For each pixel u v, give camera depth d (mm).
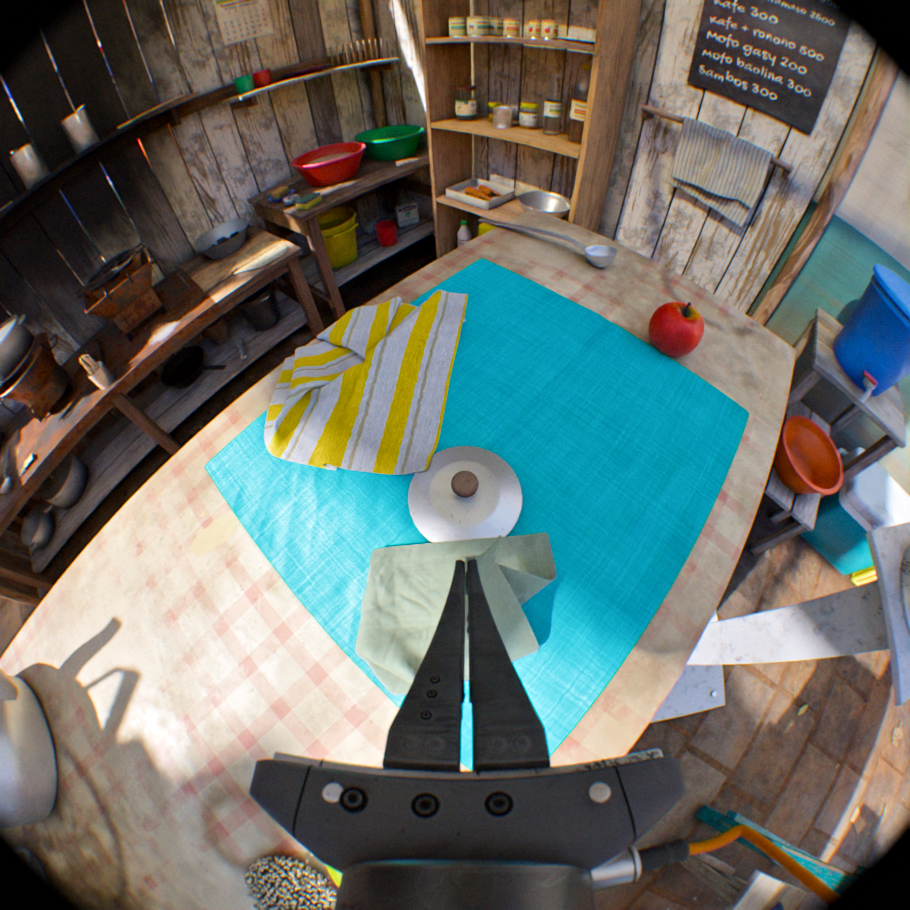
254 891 144
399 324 433
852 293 742
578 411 362
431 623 269
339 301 1626
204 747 213
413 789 71
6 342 650
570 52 813
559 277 479
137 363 1006
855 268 685
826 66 328
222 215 1356
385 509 318
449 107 1148
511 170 1396
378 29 1086
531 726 92
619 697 233
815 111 451
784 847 335
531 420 358
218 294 1153
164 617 269
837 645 324
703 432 345
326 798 66
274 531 311
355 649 253
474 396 375
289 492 330
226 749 215
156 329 1092
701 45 534
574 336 415
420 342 399
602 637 257
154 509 325
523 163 1330
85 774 175
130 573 289
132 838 151
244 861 162
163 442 1278
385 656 247
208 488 336
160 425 1342
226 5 639
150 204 1057
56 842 117
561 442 345
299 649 261
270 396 391
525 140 990
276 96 1116
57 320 992
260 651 259
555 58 862
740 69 517
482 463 320
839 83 340
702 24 476
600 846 51
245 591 285
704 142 741
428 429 356
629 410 361
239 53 849
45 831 120
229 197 1322
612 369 389
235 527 314
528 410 364
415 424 360
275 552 301
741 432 343
